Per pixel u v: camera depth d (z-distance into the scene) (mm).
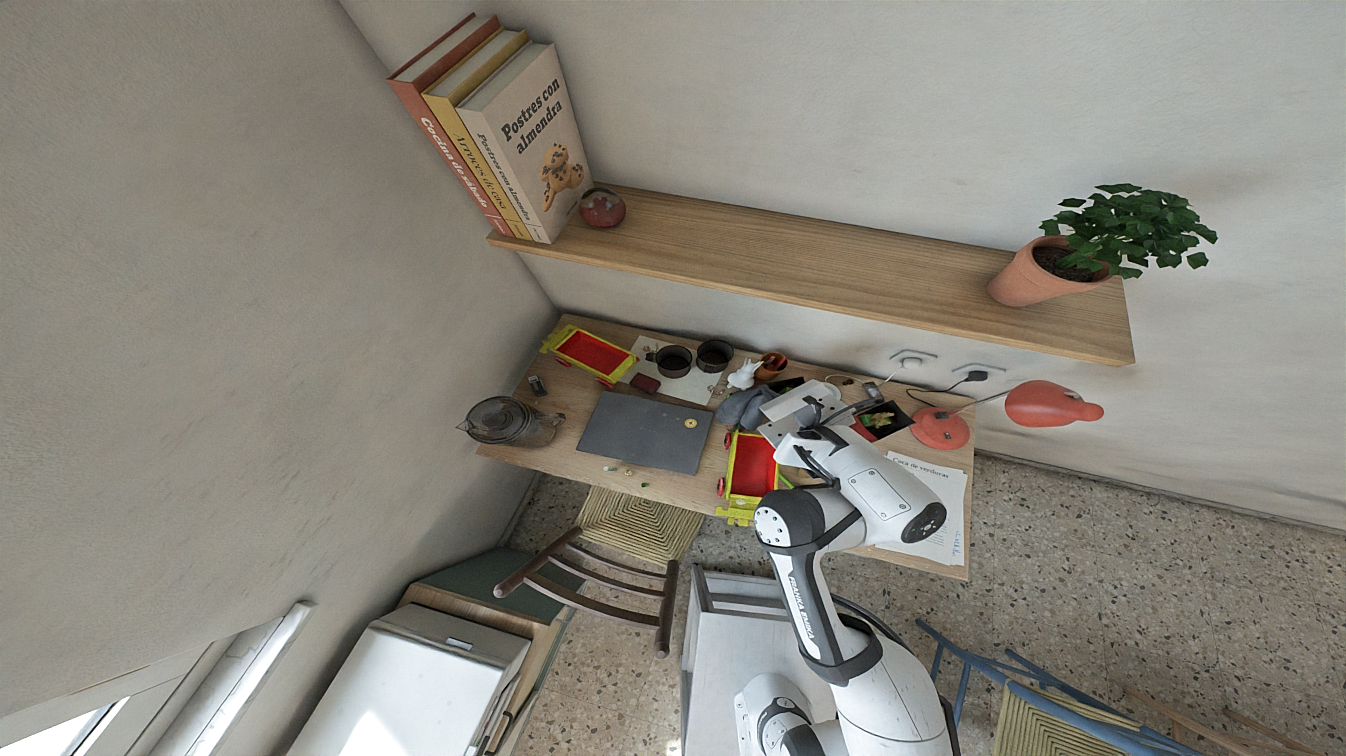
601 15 387
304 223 487
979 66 352
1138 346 700
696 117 471
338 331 581
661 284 915
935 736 386
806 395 493
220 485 506
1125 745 780
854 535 460
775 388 1088
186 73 353
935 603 1486
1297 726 1321
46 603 394
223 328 448
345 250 547
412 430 816
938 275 534
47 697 421
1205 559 1552
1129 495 1663
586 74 451
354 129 501
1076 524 1612
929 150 440
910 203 517
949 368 978
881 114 414
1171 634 1439
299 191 469
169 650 521
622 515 1230
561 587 823
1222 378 733
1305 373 660
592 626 1455
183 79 353
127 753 571
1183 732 1315
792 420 580
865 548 930
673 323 1134
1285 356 631
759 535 484
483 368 981
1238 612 1470
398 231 614
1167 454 1194
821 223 580
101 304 356
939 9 321
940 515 414
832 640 406
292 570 661
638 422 1049
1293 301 521
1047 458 1568
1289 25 283
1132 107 354
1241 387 747
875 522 438
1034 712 1010
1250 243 455
